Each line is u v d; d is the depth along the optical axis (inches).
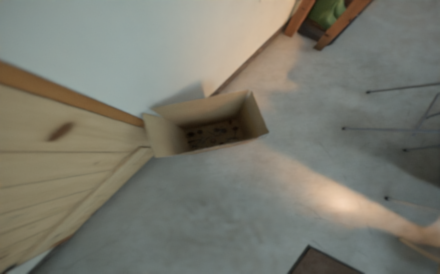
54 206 21.07
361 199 36.00
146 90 17.88
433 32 42.03
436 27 42.24
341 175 36.76
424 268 33.98
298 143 37.82
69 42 9.35
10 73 8.34
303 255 34.20
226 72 33.27
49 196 18.69
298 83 39.99
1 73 8.08
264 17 27.52
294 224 35.24
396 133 38.16
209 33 18.98
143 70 15.35
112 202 35.91
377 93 39.61
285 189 36.31
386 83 39.99
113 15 10.04
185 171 36.89
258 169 36.95
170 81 20.16
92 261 34.18
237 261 34.18
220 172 36.86
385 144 37.79
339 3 37.26
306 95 39.54
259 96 39.50
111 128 18.16
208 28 18.15
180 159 37.28
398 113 38.87
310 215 35.51
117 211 35.64
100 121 16.03
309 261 33.75
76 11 8.59
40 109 10.88
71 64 10.27
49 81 9.96
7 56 7.88
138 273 33.85
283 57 41.01
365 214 35.54
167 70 18.10
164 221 35.33
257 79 40.14
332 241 34.74
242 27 24.13
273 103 39.24
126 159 26.77
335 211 35.63
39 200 17.85
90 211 32.66
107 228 35.13
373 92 39.65
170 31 14.37
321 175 36.76
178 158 37.32
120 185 34.94
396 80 40.10
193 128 38.09
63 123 13.02
